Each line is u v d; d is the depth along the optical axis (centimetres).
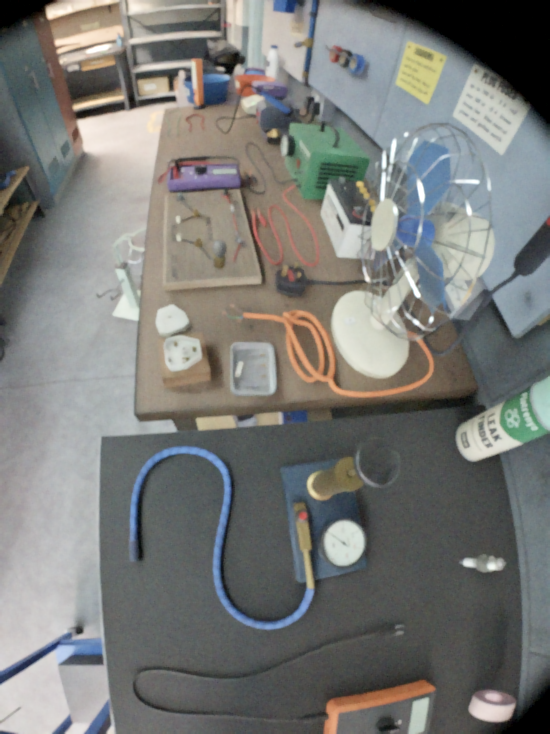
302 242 56.0
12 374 148.7
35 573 112.4
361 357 43.8
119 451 41.1
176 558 35.9
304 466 38.8
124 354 151.1
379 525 36.7
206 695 29.2
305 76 78.9
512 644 27.7
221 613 33.3
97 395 143.0
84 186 217.0
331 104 72.8
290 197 62.4
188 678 30.1
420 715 23.4
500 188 28.7
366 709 24.8
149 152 236.8
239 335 47.7
